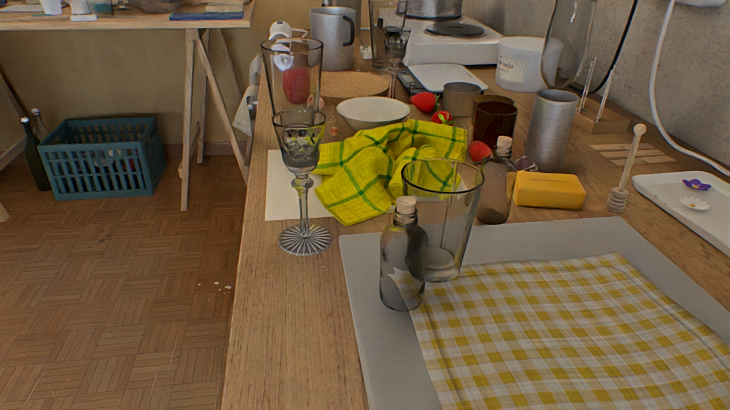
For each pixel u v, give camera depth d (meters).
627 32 0.919
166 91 2.297
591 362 0.368
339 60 1.091
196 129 2.260
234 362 0.379
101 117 2.315
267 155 0.709
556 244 0.504
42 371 1.296
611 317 0.411
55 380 1.271
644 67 0.880
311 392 0.356
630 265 0.473
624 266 0.471
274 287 0.456
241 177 2.280
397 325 0.400
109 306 1.515
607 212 0.585
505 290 0.438
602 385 0.350
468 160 0.706
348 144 0.651
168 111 2.347
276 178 0.647
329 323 0.417
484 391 0.343
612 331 0.397
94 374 1.290
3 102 2.216
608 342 0.386
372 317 0.407
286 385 0.361
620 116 0.821
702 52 0.755
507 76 0.992
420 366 0.363
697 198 0.612
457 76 1.000
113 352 1.356
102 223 1.921
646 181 0.644
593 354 0.375
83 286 1.594
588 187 0.640
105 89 2.252
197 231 1.883
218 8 1.749
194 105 2.350
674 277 0.460
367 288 0.439
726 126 0.721
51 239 1.821
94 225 1.908
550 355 0.373
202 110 2.273
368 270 0.462
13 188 2.153
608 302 0.427
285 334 0.405
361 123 0.764
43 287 1.587
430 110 0.860
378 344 0.381
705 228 0.552
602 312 0.416
